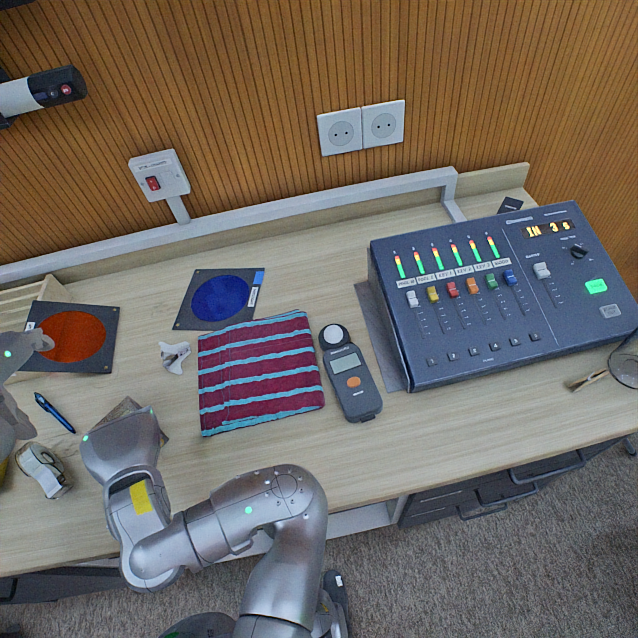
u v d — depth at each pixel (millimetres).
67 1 476
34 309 682
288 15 546
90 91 570
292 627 277
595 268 609
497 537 1203
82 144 631
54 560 493
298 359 634
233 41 560
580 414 544
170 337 710
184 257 842
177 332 715
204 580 1211
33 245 767
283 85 627
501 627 1058
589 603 1065
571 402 557
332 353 624
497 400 572
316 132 707
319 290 741
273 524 353
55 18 487
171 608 1168
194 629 626
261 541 1167
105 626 1149
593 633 1021
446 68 654
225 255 831
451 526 1239
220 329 693
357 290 728
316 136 713
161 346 639
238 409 589
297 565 315
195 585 1204
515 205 799
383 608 1121
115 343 715
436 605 1111
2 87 477
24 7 470
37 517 530
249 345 661
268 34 562
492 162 838
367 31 584
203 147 685
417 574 1166
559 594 1089
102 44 525
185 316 731
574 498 1244
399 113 698
